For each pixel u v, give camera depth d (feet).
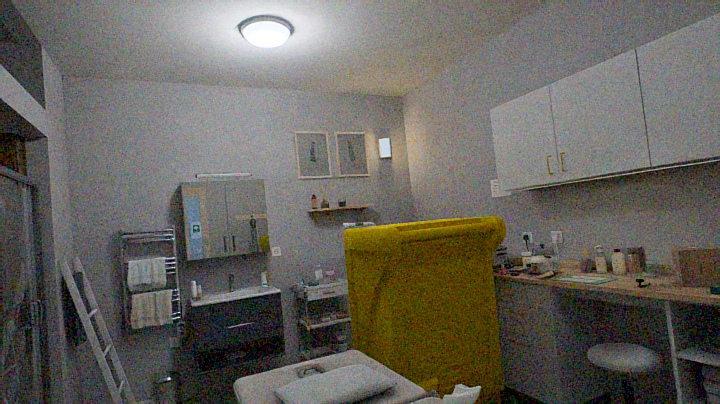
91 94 10.402
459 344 7.728
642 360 6.480
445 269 7.709
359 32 9.443
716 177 6.401
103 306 10.120
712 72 5.527
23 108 7.197
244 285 11.670
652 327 7.363
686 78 5.806
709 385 5.689
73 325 8.863
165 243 10.859
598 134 7.044
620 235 7.840
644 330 7.494
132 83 10.842
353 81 12.638
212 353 11.095
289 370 6.446
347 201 13.354
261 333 10.361
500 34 10.231
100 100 10.479
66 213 9.581
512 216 10.293
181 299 10.913
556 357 7.633
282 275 12.184
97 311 9.855
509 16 9.388
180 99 11.341
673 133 6.003
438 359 7.521
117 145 10.561
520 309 8.355
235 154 11.879
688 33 5.746
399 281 7.298
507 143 8.938
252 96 12.253
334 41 9.776
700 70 5.648
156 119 11.025
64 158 9.790
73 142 10.140
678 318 5.949
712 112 5.558
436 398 4.990
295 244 12.446
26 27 7.879
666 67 6.025
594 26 8.017
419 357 7.363
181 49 9.412
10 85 6.664
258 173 12.131
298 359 12.178
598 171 7.091
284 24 8.578
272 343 11.691
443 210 12.888
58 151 9.298
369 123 13.984
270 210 12.194
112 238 10.331
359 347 8.445
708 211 6.528
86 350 9.888
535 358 8.089
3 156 7.915
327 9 8.308
